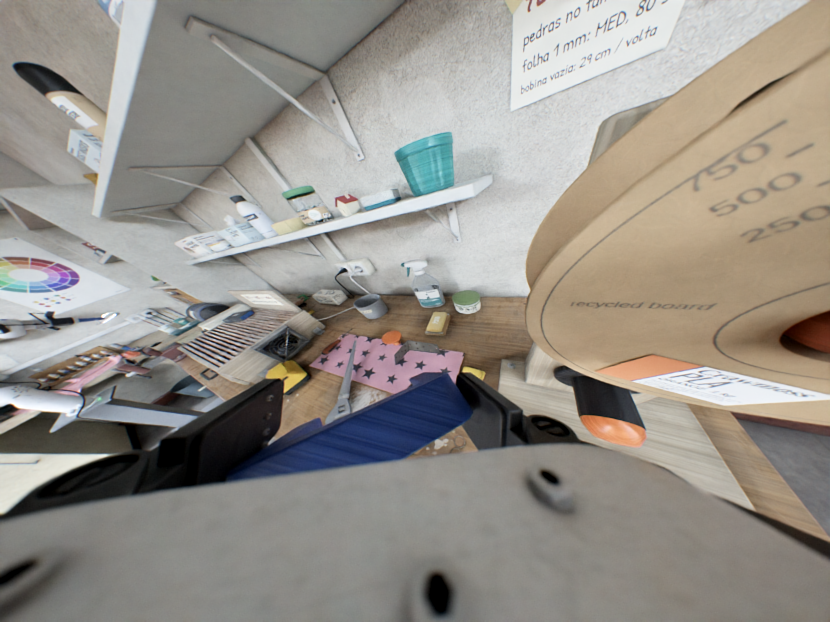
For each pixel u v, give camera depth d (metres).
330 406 0.432
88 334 1.445
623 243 0.053
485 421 0.068
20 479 1.006
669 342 0.077
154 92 0.272
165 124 0.340
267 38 0.244
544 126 0.301
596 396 0.208
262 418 0.066
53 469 1.079
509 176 0.369
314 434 0.058
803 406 0.081
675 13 0.203
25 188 0.631
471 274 0.612
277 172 0.524
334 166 0.467
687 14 0.203
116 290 1.530
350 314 0.786
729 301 0.057
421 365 0.460
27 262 1.246
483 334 0.500
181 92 0.285
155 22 0.195
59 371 1.255
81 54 0.444
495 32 0.248
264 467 0.051
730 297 0.056
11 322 0.979
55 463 1.082
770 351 0.065
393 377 0.451
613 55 0.234
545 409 0.306
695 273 0.053
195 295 0.986
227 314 0.824
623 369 0.101
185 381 1.690
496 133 0.326
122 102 0.279
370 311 0.667
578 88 0.263
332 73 0.331
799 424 0.671
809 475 0.619
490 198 0.412
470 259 0.564
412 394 0.068
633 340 0.082
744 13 0.194
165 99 0.289
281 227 0.501
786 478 0.625
